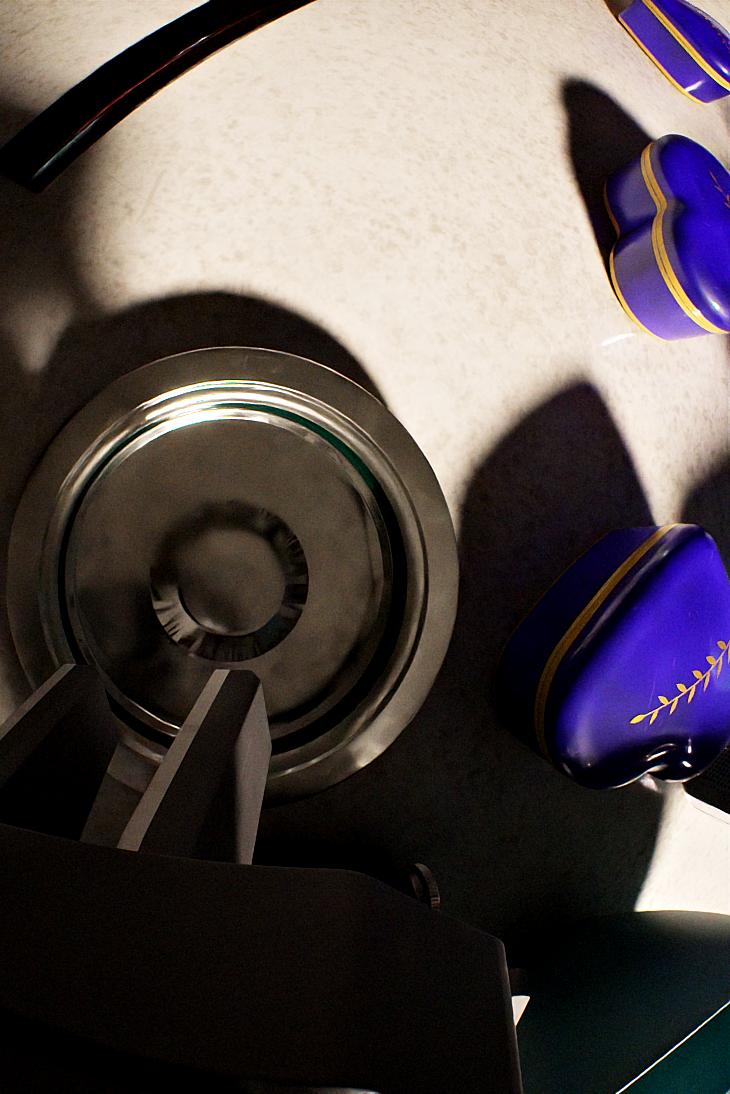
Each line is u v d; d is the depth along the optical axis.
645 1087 0.190
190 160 0.161
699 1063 0.183
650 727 0.170
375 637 0.195
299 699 0.189
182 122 0.158
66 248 0.152
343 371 0.186
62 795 0.089
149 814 0.067
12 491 0.155
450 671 0.207
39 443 0.157
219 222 0.168
